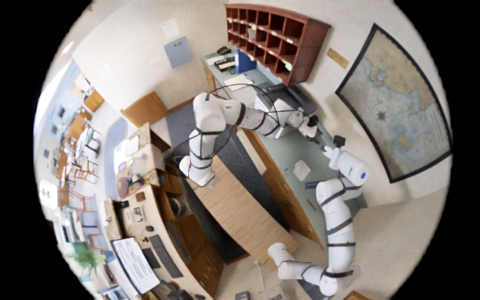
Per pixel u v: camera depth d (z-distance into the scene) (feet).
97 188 4.959
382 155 1.523
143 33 2.456
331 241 0.881
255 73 4.578
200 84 7.051
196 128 1.220
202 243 3.785
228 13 2.750
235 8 2.355
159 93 5.818
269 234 2.785
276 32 1.962
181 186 5.675
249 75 4.510
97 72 2.009
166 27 2.910
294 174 2.991
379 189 1.739
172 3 1.947
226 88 4.174
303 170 2.966
